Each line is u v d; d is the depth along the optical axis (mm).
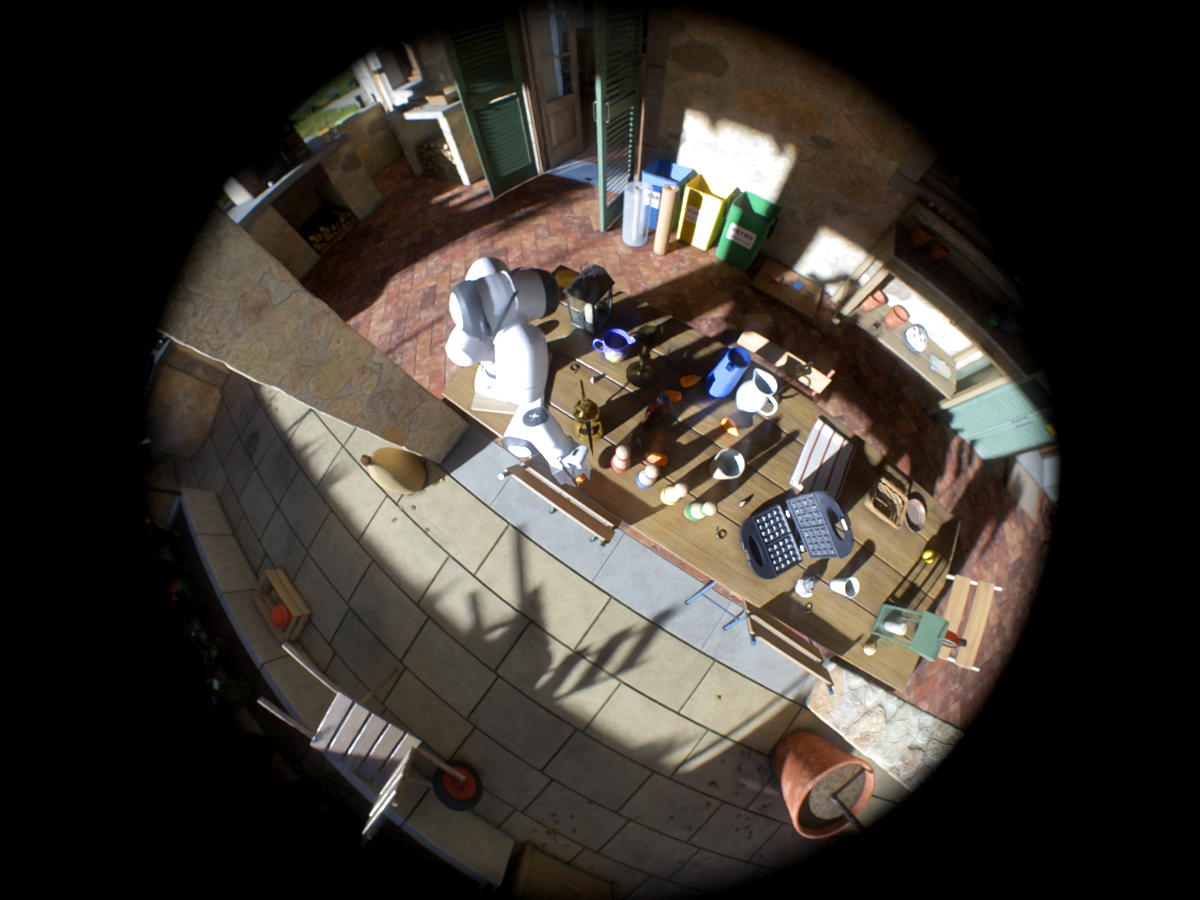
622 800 1253
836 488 975
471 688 1470
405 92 2138
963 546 1540
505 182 2499
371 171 2999
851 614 856
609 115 1372
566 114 2276
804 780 933
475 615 1592
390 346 2117
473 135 1888
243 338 536
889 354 1992
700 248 2281
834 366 1961
